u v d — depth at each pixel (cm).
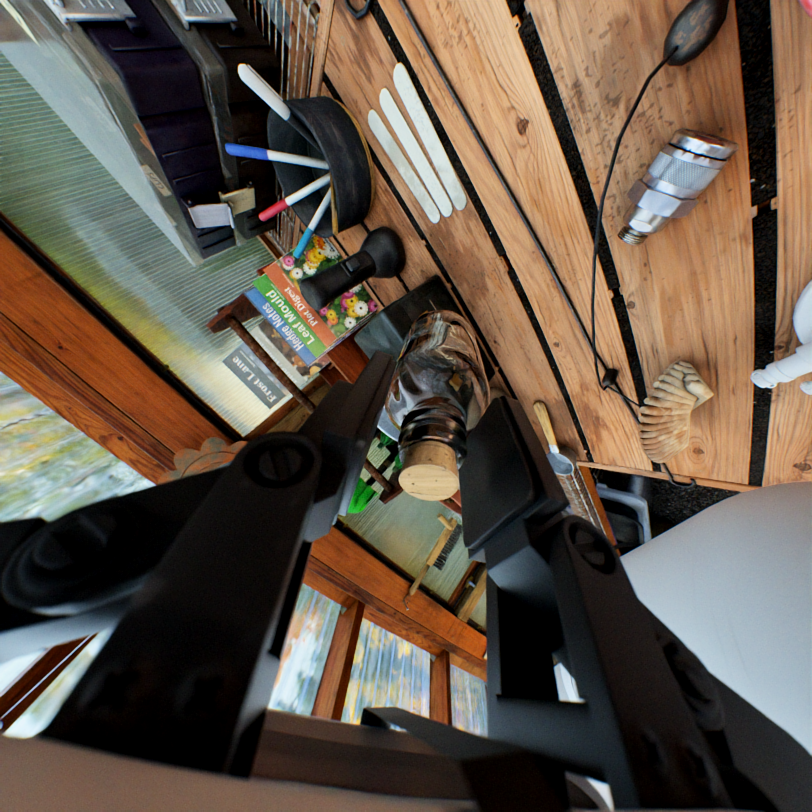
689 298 18.9
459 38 16.6
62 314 41.4
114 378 45.9
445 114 20.8
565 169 18.5
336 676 59.3
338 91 24.8
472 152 21.7
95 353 44.2
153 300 53.7
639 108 14.0
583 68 14.2
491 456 6.2
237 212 41.0
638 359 25.1
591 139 16.4
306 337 48.3
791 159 11.6
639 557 10.0
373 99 23.4
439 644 95.3
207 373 60.2
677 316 20.3
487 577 5.3
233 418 63.5
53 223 44.0
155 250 53.5
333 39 21.4
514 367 38.5
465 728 93.1
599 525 60.4
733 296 17.0
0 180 39.6
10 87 39.4
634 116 14.3
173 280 55.7
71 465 44.0
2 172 39.7
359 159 27.1
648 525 104.0
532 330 31.7
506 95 17.4
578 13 12.8
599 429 35.3
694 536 7.2
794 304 15.1
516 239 25.0
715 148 11.5
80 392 43.0
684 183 13.1
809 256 13.3
